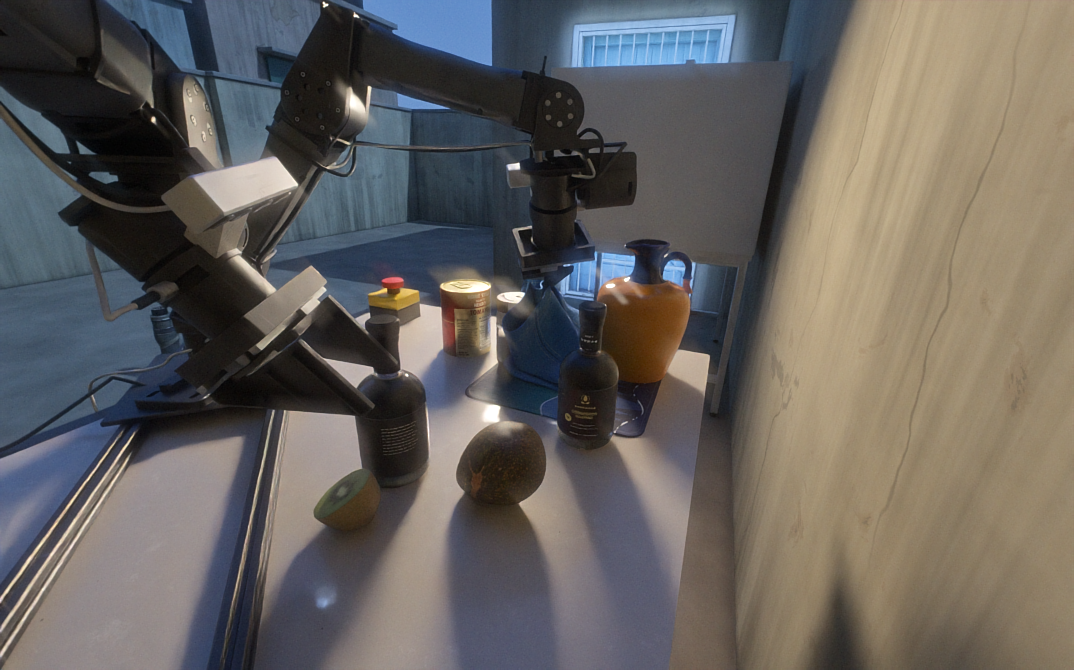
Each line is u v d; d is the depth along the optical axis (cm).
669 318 59.3
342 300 374.8
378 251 568.2
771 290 158.9
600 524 39.5
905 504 45.4
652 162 192.1
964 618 34.2
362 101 50.8
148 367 58.4
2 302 338.3
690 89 178.2
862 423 59.6
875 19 86.3
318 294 36.4
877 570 48.8
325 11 41.8
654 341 60.4
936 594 38.0
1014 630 29.4
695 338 323.5
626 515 40.6
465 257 554.4
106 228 27.1
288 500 40.8
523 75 47.0
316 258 517.6
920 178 54.8
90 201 25.6
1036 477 29.7
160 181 32.3
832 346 78.2
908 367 49.7
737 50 310.0
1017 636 29.1
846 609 54.8
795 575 76.9
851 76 97.2
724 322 359.5
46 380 231.1
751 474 136.0
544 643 29.6
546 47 353.0
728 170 183.0
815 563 68.2
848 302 73.7
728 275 299.6
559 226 54.5
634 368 63.2
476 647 29.2
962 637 34.1
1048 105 34.6
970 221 42.5
